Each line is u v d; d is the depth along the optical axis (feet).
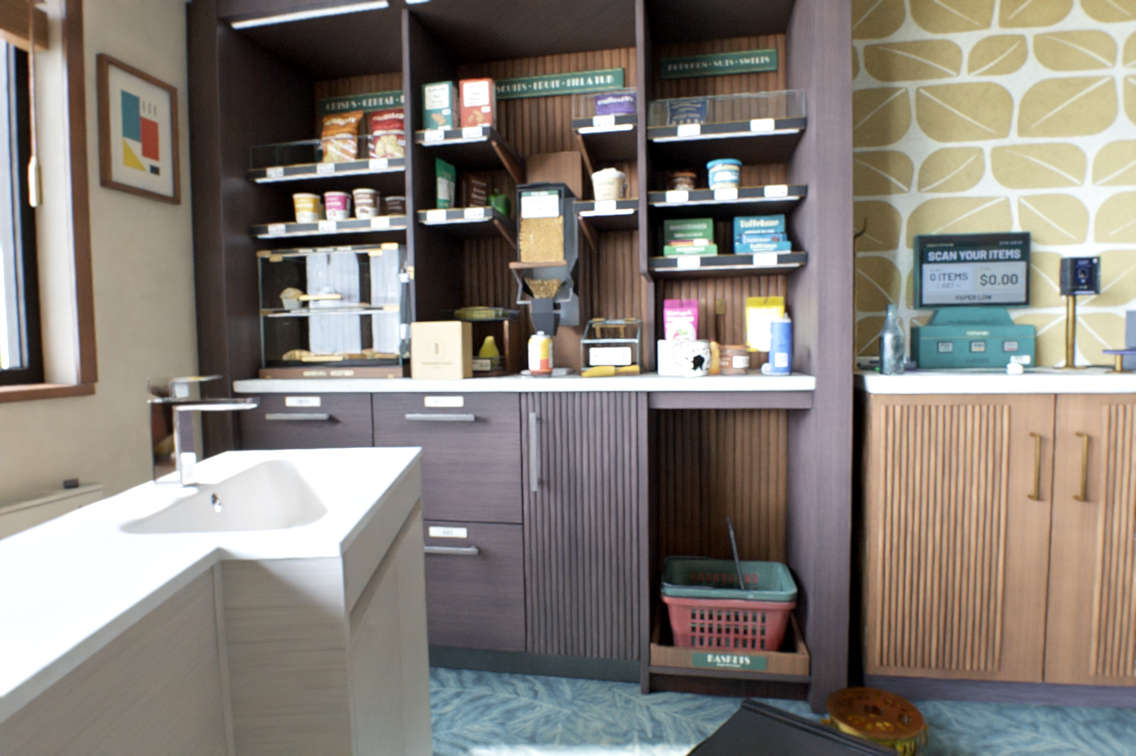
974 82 6.690
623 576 6.000
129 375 5.834
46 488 5.031
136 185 5.846
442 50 7.142
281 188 7.276
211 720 2.054
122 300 5.760
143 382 5.990
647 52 6.382
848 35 5.238
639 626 6.018
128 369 5.824
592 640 6.106
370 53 7.212
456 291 7.567
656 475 7.343
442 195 6.577
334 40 6.870
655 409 7.212
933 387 5.295
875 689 5.385
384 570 3.015
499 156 7.036
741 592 5.823
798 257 5.815
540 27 6.708
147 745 1.684
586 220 6.613
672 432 7.419
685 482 7.423
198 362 6.669
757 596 5.800
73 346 5.284
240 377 6.664
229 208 6.500
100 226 5.529
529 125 7.497
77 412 5.311
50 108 5.185
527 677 6.397
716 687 5.987
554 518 6.085
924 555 5.457
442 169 6.606
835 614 5.556
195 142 6.406
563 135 7.434
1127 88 6.421
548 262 6.420
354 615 2.508
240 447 6.655
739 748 3.901
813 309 5.567
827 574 5.548
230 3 6.254
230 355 6.517
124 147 5.708
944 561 5.430
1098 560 5.208
